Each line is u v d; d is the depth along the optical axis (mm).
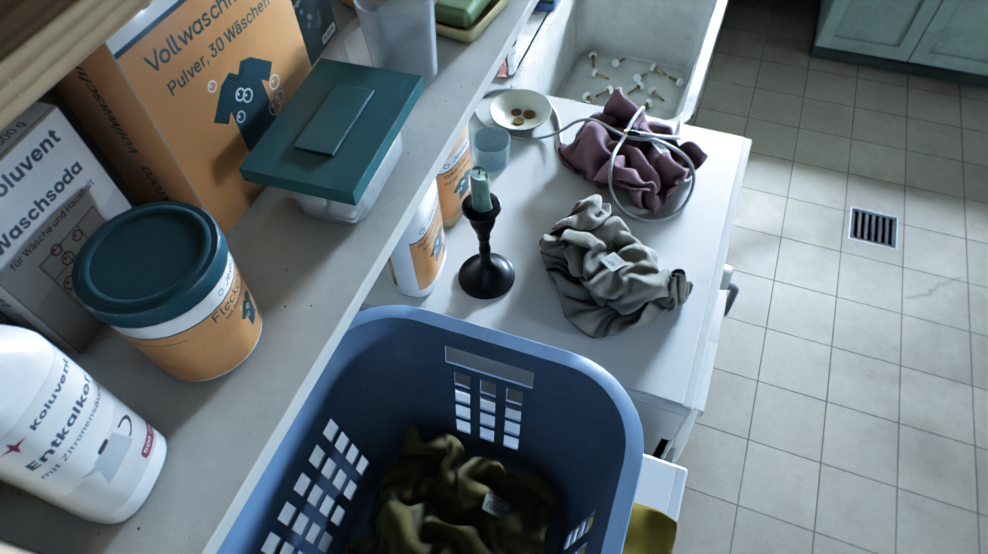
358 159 554
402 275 1005
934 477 1782
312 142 565
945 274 2165
